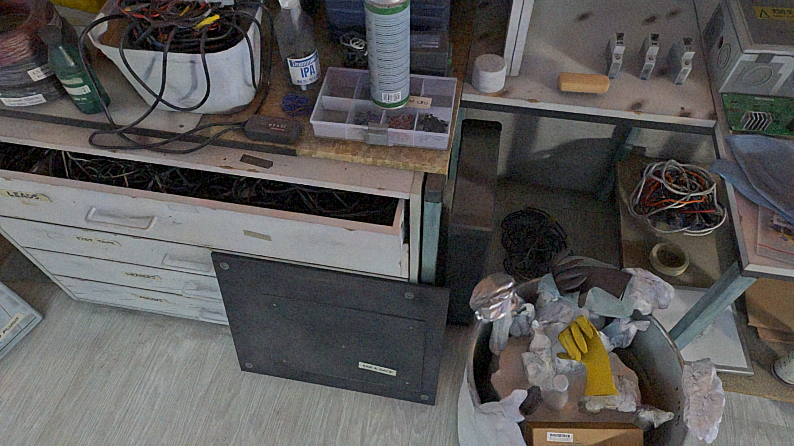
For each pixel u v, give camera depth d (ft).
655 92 3.502
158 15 3.004
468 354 3.538
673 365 3.573
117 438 4.770
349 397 4.940
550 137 5.738
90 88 3.314
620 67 3.651
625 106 3.432
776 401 4.891
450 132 3.321
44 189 3.348
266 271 4.125
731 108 3.350
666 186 4.921
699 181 5.271
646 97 3.477
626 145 5.490
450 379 5.025
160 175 3.508
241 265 4.133
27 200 3.500
